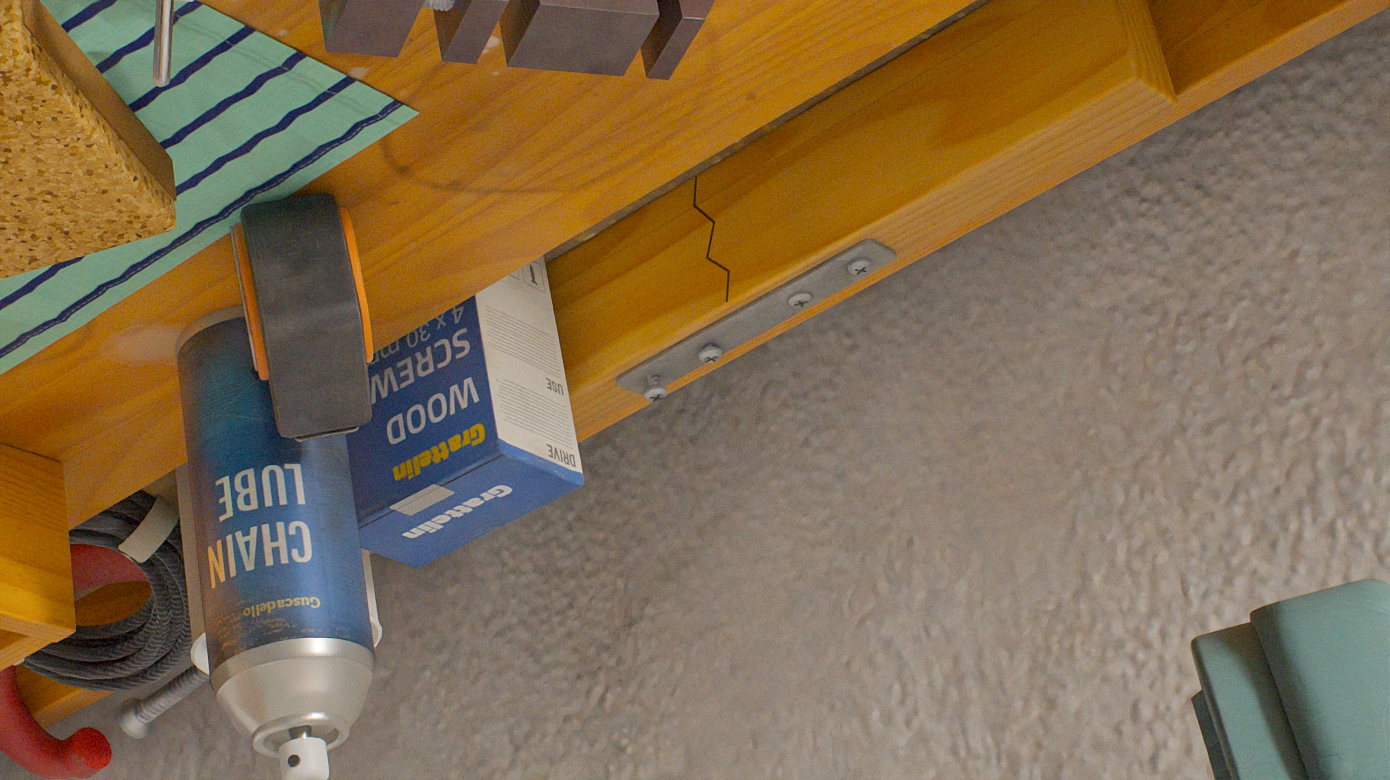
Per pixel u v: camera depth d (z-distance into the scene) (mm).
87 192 859
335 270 894
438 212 963
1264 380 989
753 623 1097
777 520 1103
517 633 1177
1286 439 977
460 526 1049
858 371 1101
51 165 843
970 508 1049
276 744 953
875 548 1071
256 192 929
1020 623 1022
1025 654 1017
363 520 1030
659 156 957
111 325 990
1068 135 967
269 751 950
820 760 1062
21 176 846
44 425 1044
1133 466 1012
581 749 1135
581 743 1136
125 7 830
